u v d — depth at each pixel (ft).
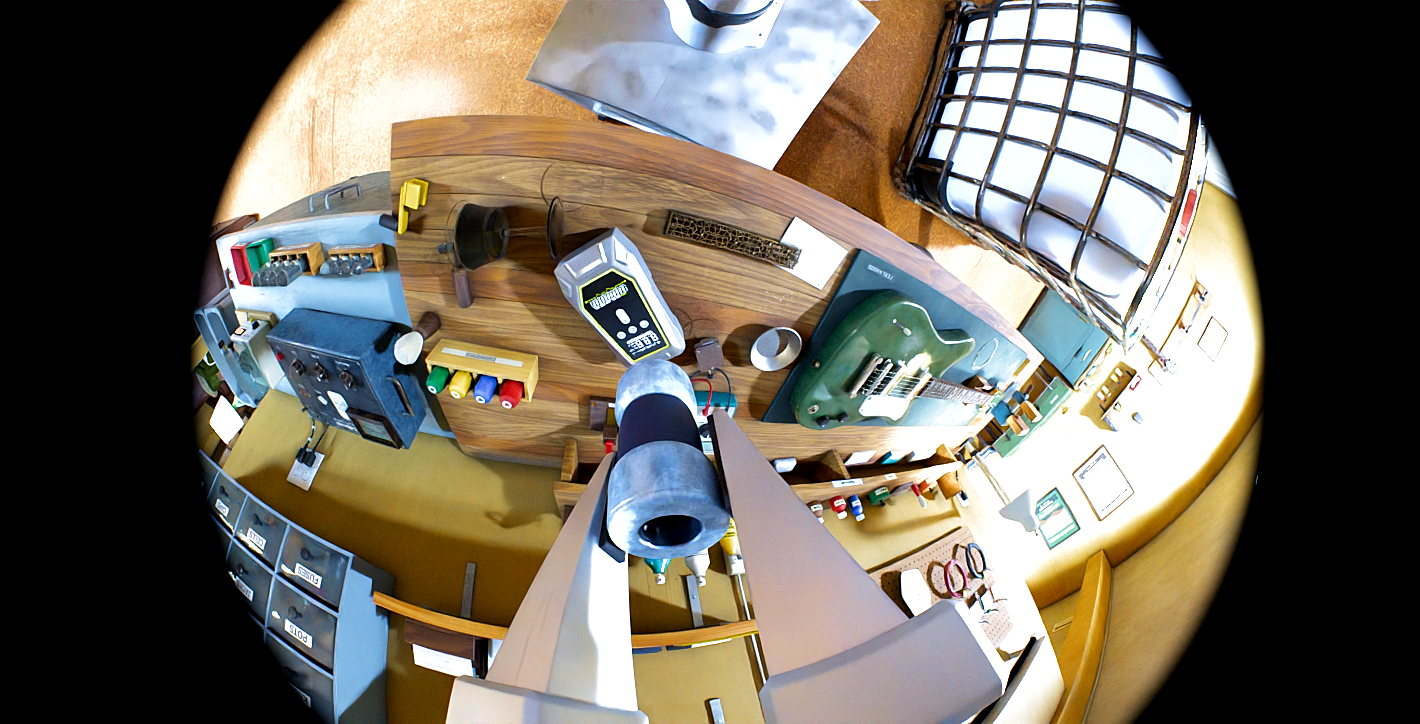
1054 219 1.531
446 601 0.961
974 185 2.369
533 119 0.676
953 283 1.577
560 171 0.845
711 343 1.477
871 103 2.806
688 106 1.200
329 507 0.746
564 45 0.780
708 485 0.175
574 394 1.590
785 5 0.798
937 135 2.702
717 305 1.407
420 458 1.513
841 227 1.232
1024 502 1.837
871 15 0.809
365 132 1.163
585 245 1.019
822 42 0.975
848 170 3.525
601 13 0.700
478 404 1.470
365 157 1.404
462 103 1.742
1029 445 6.748
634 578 1.658
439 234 0.815
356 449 1.175
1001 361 2.382
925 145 3.001
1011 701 0.714
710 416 0.255
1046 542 5.151
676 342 1.336
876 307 1.426
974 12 1.106
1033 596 4.786
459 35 1.039
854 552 2.322
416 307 0.968
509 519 1.592
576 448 1.883
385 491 1.167
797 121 1.336
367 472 1.145
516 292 1.115
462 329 1.137
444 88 1.471
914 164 3.159
